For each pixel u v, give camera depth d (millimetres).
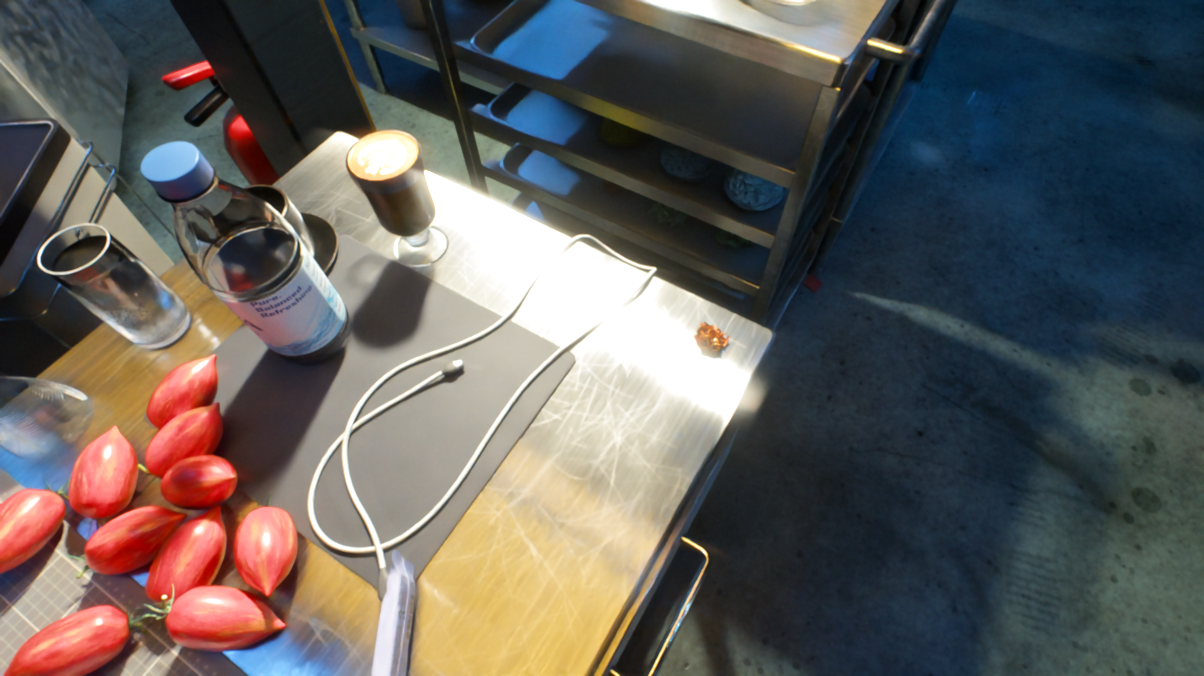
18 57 1495
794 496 1309
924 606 1194
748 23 662
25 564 570
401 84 2044
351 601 552
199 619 496
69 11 1782
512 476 611
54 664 484
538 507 594
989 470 1334
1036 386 1438
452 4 1894
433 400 652
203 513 595
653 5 690
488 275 741
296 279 572
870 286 1593
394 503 595
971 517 1282
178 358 686
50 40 1647
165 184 459
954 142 1869
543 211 1273
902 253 1648
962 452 1356
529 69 904
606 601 550
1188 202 1731
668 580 1224
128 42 2183
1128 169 1801
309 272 590
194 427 585
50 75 1601
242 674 521
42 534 556
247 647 534
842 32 651
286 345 625
